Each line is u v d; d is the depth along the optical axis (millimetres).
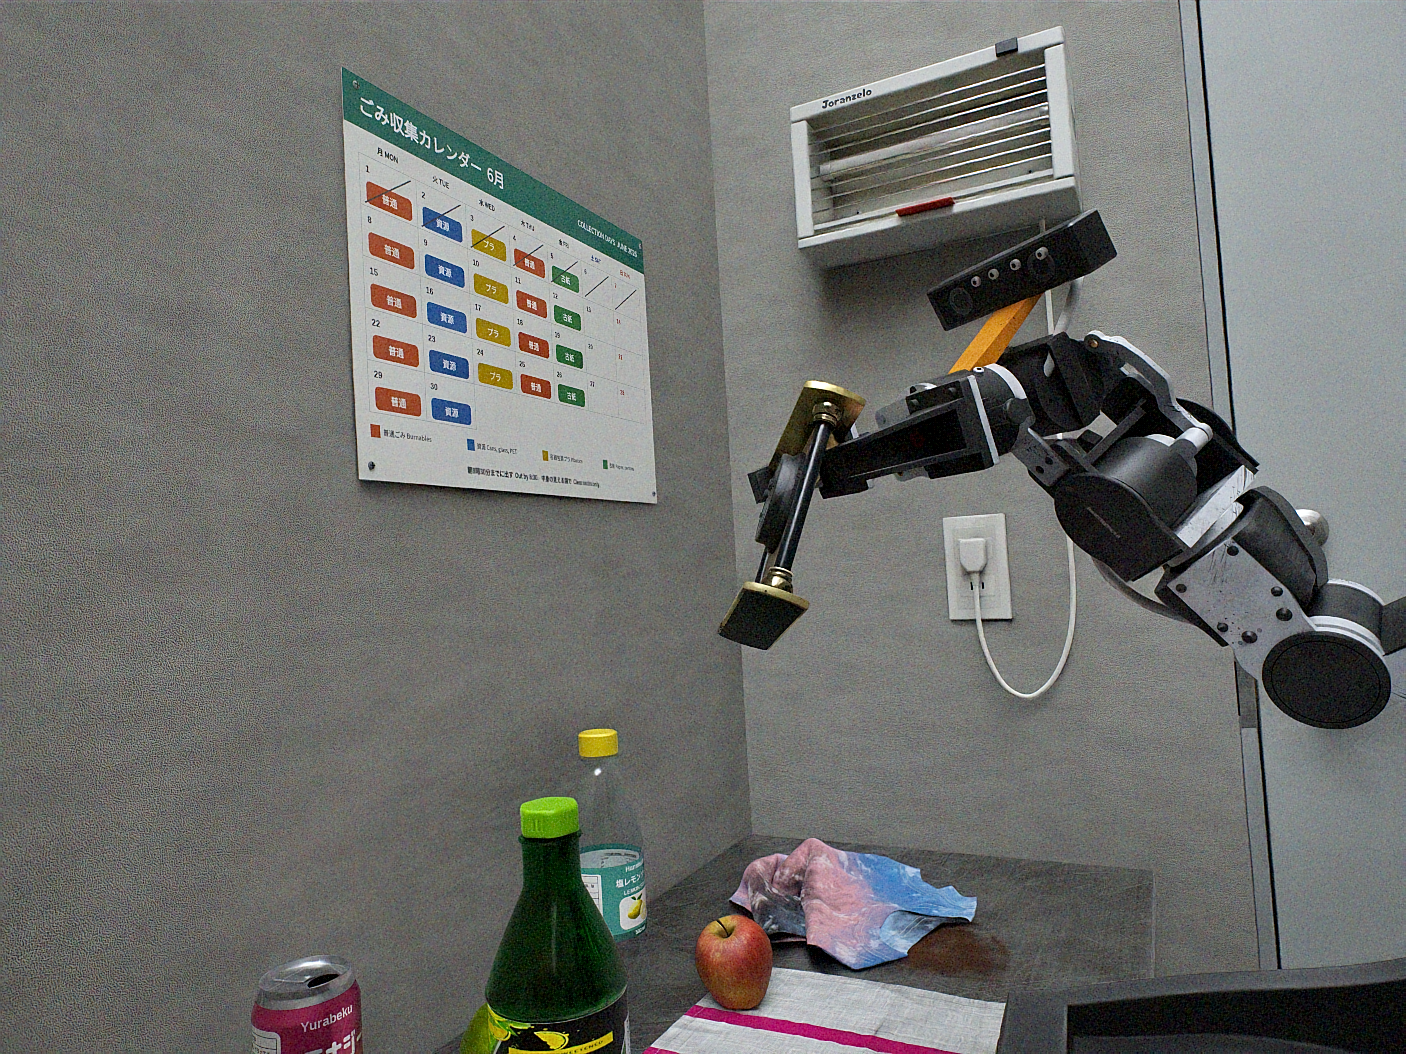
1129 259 981
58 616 461
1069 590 1003
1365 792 881
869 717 1105
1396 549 873
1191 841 946
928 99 992
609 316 949
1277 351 920
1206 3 953
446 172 741
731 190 1201
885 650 1097
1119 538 528
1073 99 1003
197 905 515
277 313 590
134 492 500
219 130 562
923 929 807
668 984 738
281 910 562
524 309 820
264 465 574
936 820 1066
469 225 761
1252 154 932
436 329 717
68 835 458
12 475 447
